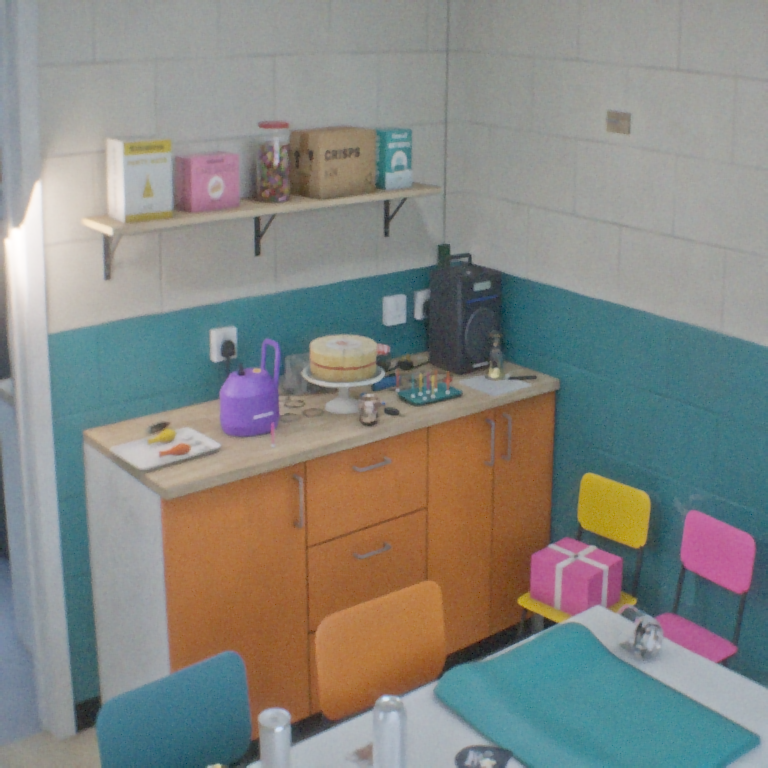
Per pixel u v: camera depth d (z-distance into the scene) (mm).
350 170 4029
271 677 3681
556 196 4280
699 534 3883
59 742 3767
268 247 4069
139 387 3805
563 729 2453
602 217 4130
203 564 3437
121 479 3501
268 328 4124
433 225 4576
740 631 3899
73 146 3505
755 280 3690
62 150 3482
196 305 3906
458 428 4075
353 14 4150
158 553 3372
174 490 3304
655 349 4028
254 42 3890
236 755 2570
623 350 4135
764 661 3839
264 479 3544
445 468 4063
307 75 4060
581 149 4162
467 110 4570
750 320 3723
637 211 4010
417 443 3954
